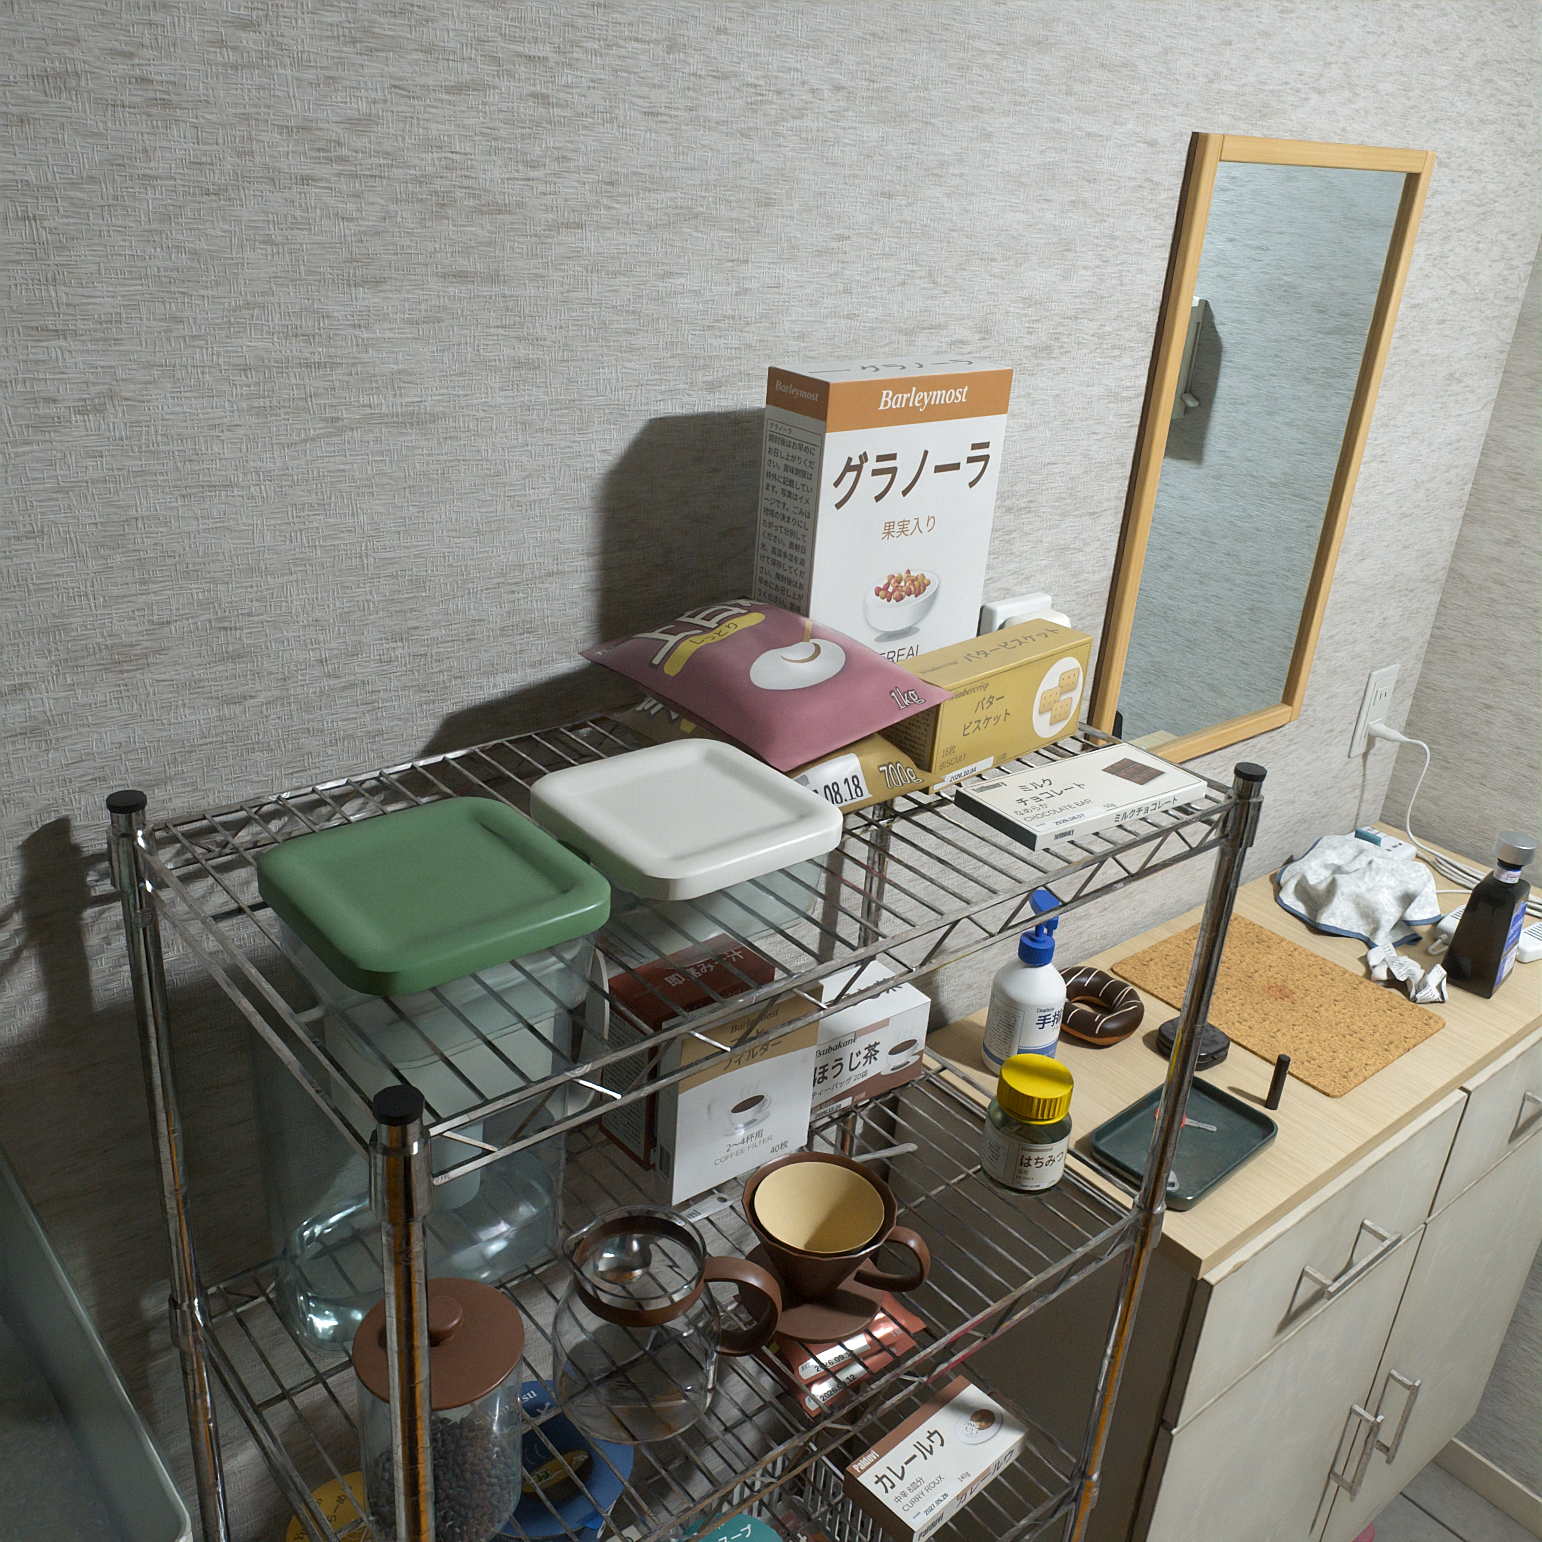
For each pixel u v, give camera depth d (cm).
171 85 72.7
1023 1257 138.8
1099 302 124.8
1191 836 170.7
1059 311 121.9
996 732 96.4
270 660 87.4
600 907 66.3
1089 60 113.4
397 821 71.7
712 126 93.7
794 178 99.4
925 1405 125.1
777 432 95.9
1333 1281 142.8
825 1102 117.3
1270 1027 152.1
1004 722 96.6
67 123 70.3
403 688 94.1
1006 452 124.1
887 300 109.0
